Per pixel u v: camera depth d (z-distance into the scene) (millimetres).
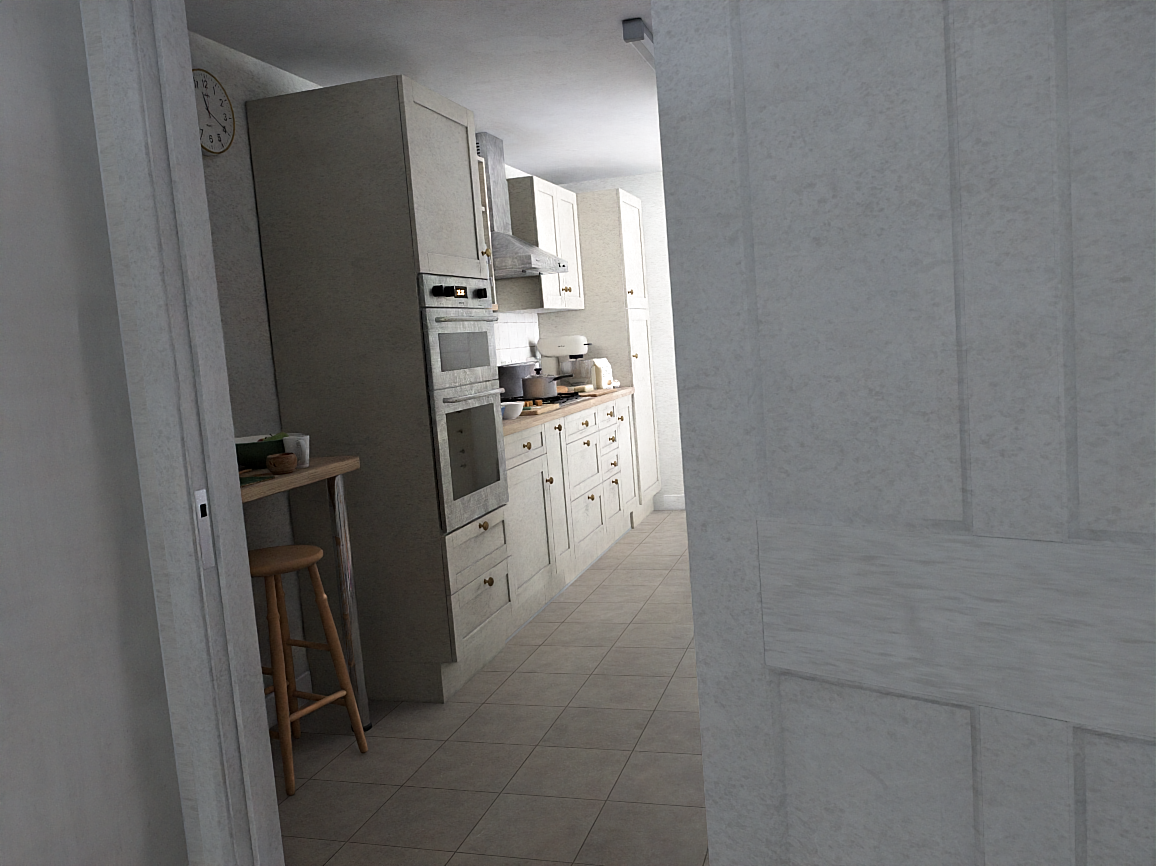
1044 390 950
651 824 2385
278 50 3267
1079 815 985
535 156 5494
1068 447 945
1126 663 932
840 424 1103
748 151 1143
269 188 3266
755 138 1133
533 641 3925
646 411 6282
